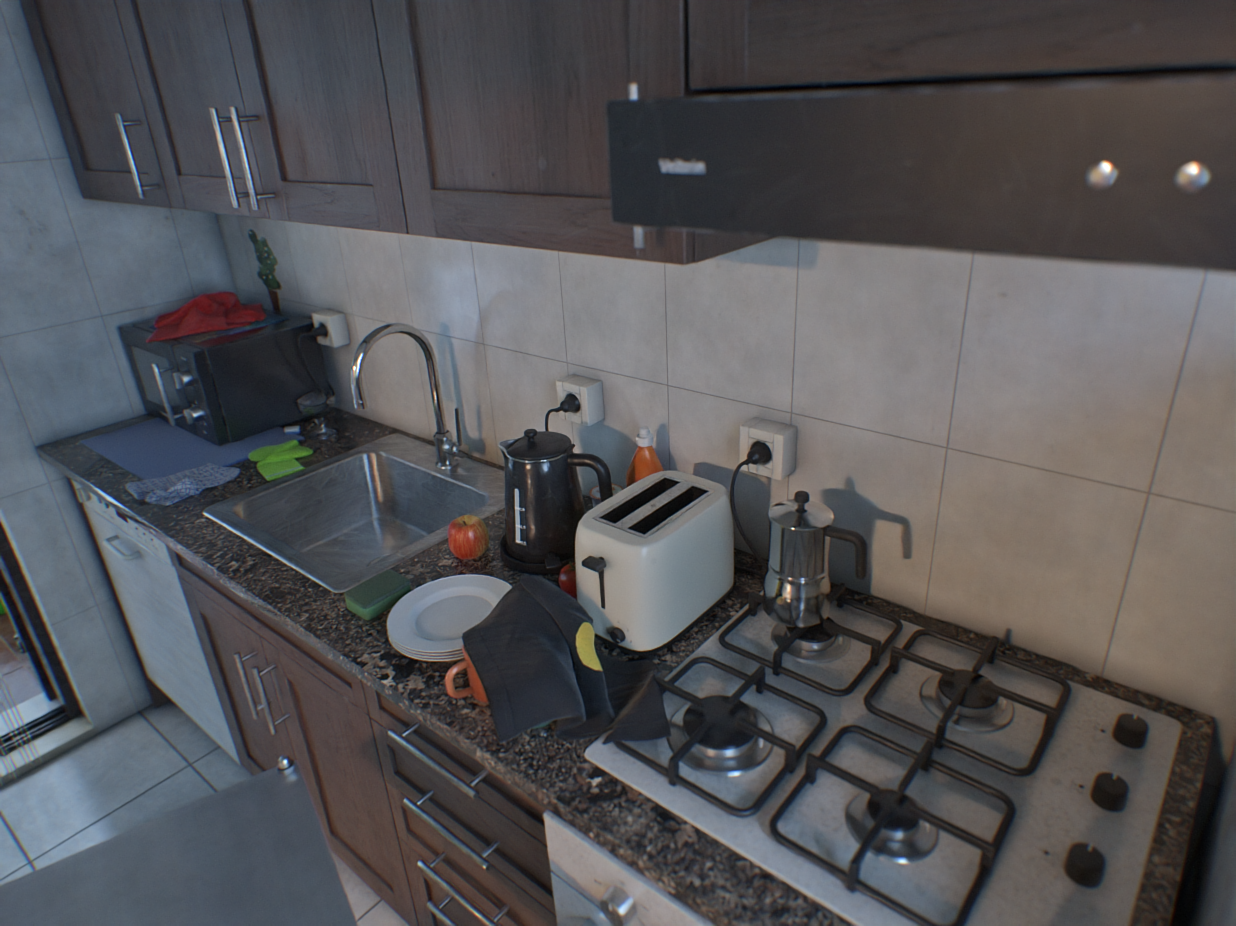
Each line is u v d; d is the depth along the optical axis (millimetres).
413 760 1316
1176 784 947
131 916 870
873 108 603
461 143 1099
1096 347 978
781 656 1134
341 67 1207
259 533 1609
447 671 1197
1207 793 1084
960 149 575
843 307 1172
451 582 1360
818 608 1165
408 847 1478
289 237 2103
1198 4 563
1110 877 837
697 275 1318
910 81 1006
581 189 991
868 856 873
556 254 1506
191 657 2025
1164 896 821
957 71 674
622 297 1439
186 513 1710
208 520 1676
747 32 779
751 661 1176
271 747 1853
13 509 2107
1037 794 937
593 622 1231
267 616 1549
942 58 678
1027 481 1090
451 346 1818
